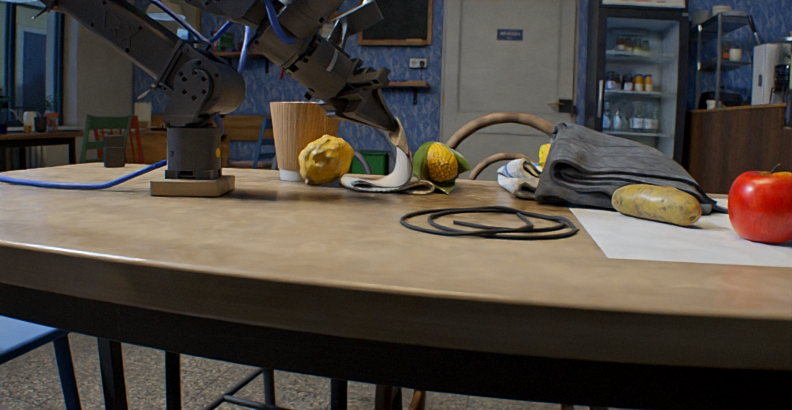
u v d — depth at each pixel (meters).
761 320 0.251
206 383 1.703
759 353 0.253
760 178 0.415
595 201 0.587
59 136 3.245
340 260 0.343
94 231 0.397
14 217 0.437
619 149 0.652
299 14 0.561
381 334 0.295
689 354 0.261
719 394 0.304
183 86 0.580
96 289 0.334
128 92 4.903
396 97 4.442
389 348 0.345
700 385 0.306
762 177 0.415
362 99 0.617
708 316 0.257
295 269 0.318
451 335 0.287
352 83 0.620
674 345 0.262
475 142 4.313
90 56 4.364
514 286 0.297
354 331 0.298
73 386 0.996
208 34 4.728
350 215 0.511
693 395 0.308
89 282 0.334
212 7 0.574
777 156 2.239
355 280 0.301
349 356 0.352
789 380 0.294
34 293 0.407
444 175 0.687
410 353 0.343
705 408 0.307
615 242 0.418
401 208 0.563
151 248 0.353
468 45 4.231
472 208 0.554
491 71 4.219
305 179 0.728
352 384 1.757
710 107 3.401
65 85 4.261
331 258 0.347
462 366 0.337
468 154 4.336
